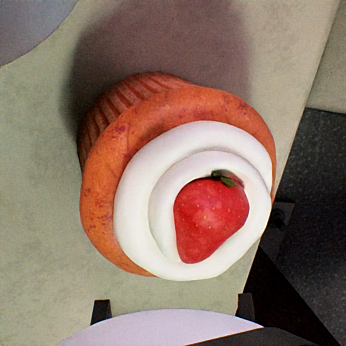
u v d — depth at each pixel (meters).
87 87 0.383
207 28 0.389
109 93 0.378
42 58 0.371
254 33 0.397
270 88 0.411
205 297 0.451
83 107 0.386
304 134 1.366
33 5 0.249
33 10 0.251
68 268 0.418
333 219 1.454
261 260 1.327
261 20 0.395
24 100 0.376
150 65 0.388
